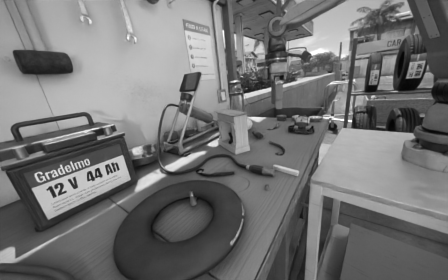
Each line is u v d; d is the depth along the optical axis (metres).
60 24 0.504
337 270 0.820
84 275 0.253
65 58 0.464
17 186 0.313
